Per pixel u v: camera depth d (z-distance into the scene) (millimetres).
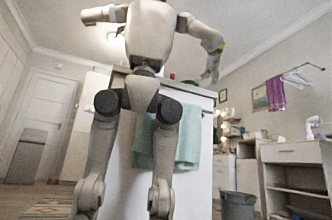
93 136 588
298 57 2347
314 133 2001
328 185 1525
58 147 3326
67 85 3696
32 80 3469
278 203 2028
